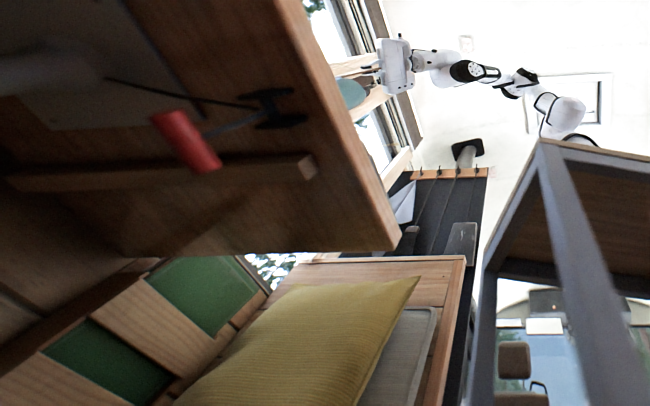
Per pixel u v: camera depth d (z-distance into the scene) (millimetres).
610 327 118
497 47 1445
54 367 275
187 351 378
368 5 1040
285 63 232
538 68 1518
